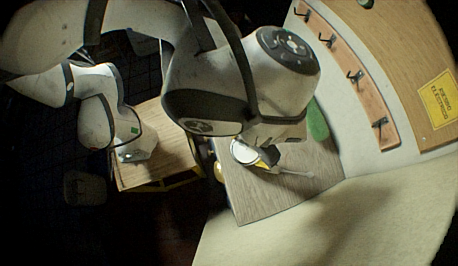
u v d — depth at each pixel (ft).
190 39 0.551
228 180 1.651
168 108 0.531
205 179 4.456
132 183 1.971
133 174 2.012
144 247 3.669
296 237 0.816
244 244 0.996
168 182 4.373
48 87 0.581
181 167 2.084
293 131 0.809
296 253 0.623
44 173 3.966
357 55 1.096
